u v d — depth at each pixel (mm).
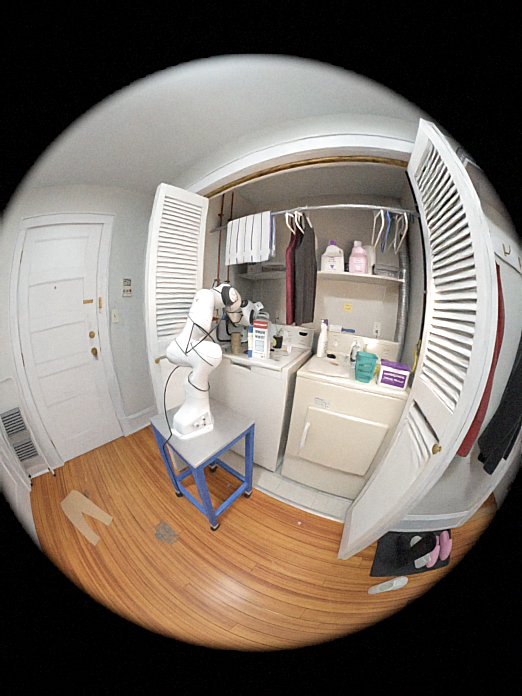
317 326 1603
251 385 1152
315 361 1069
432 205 242
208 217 1158
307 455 979
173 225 812
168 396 1024
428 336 446
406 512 280
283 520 817
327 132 356
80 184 449
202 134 514
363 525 477
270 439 1161
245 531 738
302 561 508
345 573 350
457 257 210
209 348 653
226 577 410
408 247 899
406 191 621
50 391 713
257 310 1275
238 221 1031
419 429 402
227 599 261
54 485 444
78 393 971
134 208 1047
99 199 706
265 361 1095
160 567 369
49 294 629
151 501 821
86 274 891
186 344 664
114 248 1044
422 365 477
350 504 854
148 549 460
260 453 1247
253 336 1147
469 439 237
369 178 765
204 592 285
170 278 902
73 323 883
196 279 1042
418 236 679
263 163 591
